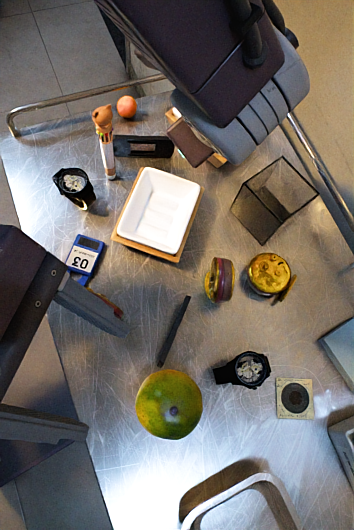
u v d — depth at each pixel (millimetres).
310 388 457
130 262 492
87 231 500
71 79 1645
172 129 334
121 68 1694
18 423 211
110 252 494
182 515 401
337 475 429
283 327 482
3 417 202
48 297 207
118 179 532
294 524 379
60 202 511
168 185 494
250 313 484
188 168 549
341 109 543
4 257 178
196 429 431
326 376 466
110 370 444
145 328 465
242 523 400
